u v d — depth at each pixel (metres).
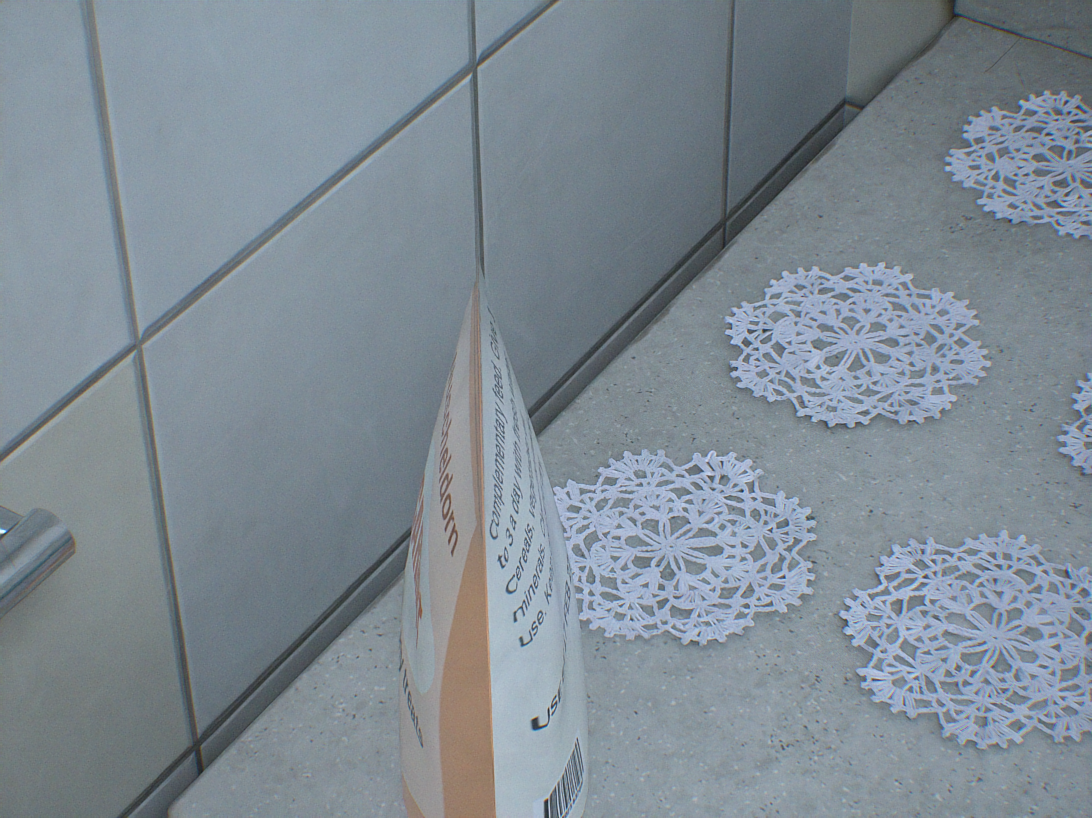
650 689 0.943
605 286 1.197
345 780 0.914
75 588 0.924
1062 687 0.941
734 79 1.234
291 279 0.971
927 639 0.957
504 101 1.057
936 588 0.978
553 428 1.050
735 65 1.229
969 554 0.992
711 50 1.202
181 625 0.992
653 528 1.006
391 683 0.948
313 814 0.902
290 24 0.912
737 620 0.964
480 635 0.798
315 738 0.928
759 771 0.913
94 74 0.830
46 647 0.922
